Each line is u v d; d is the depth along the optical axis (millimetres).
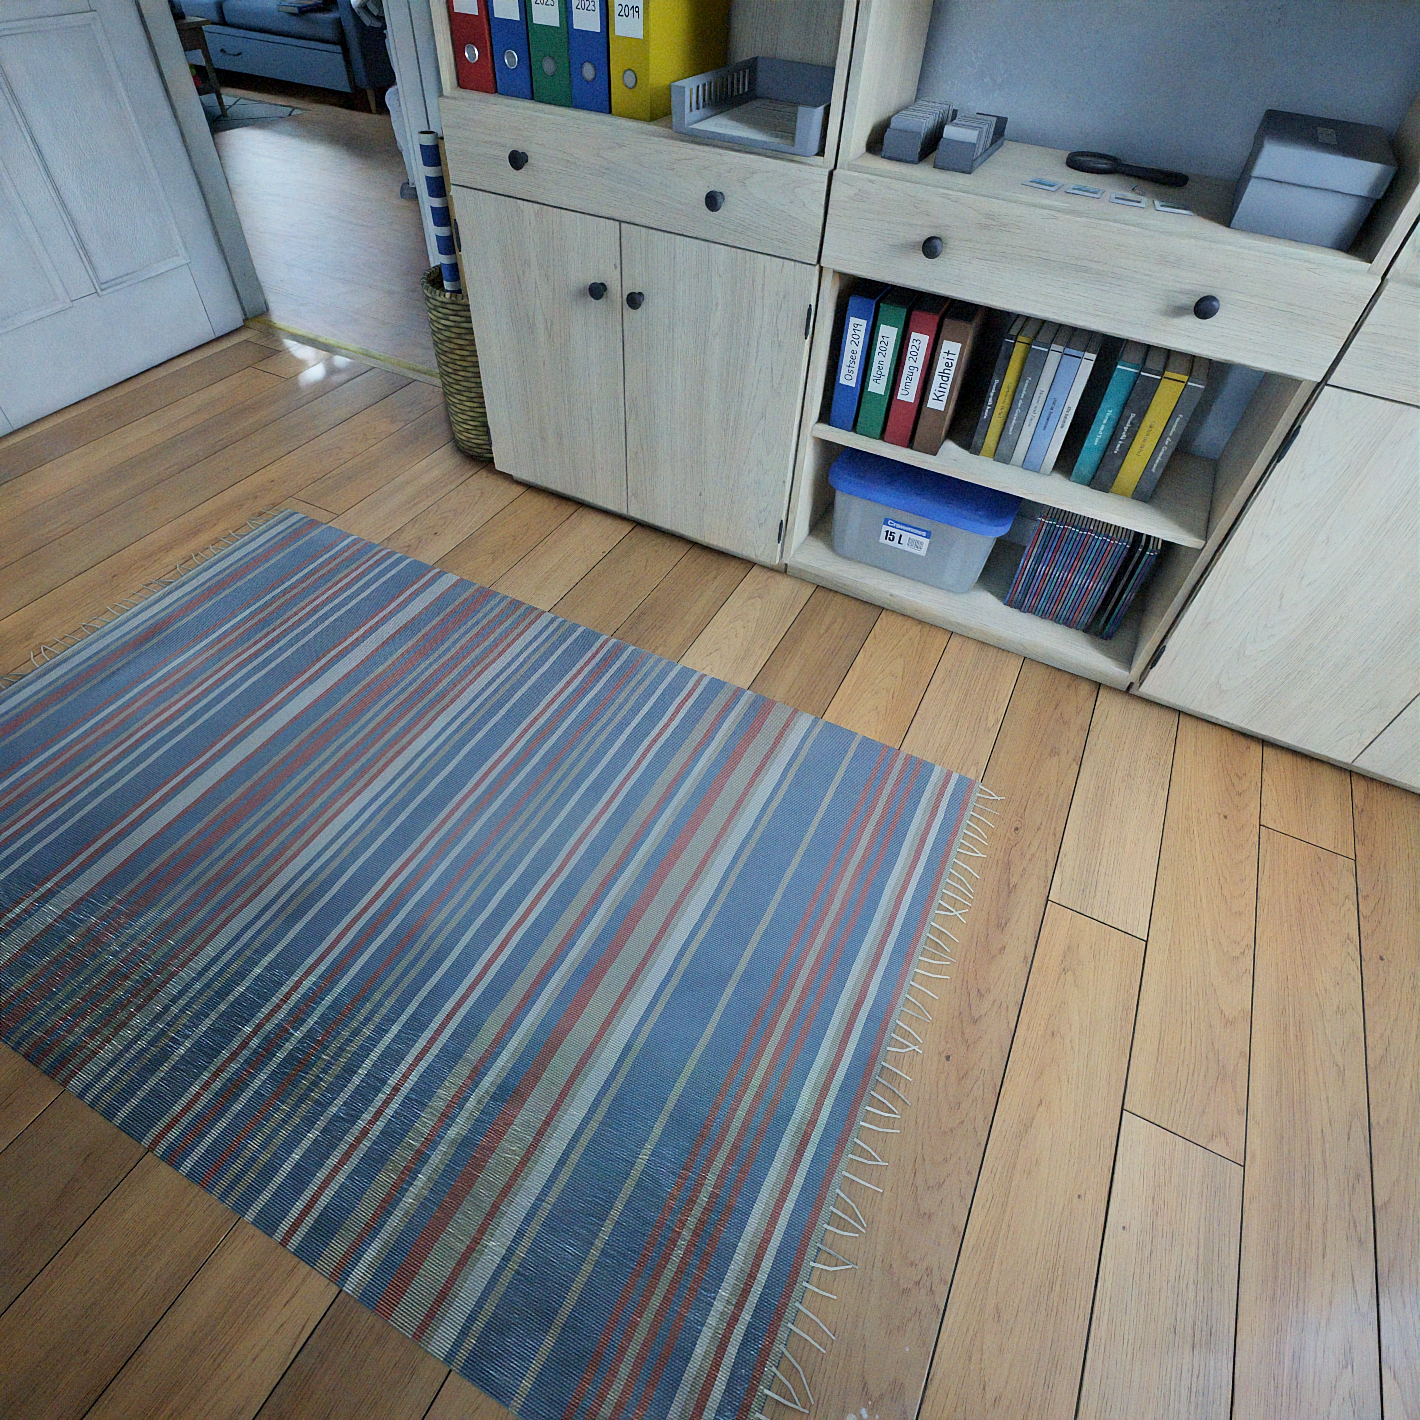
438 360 1987
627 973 1201
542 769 1450
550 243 1543
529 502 2025
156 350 2394
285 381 2391
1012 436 1478
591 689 1590
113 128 2095
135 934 1202
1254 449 1292
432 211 1788
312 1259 944
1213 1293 966
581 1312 922
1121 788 1493
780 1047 1138
